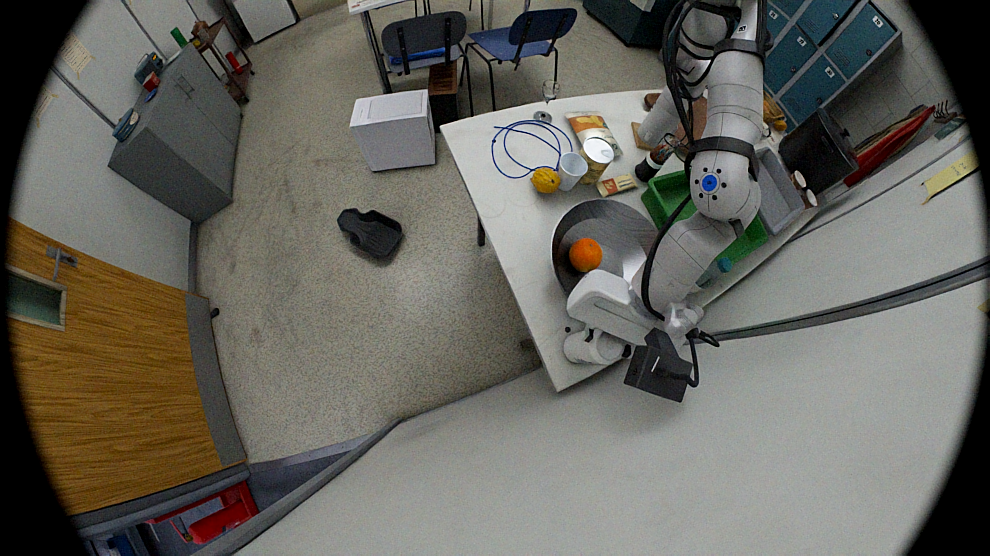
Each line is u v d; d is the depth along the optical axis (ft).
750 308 1.517
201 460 2.388
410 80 5.873
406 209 4.893
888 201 0.961
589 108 2.650
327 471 1.748
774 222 2.496
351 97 5.649
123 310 1.918
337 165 5.080
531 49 4.389
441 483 1.189
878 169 2.123
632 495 0.595
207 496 2.261
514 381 3.821
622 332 1.322
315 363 4.053
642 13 5.698
